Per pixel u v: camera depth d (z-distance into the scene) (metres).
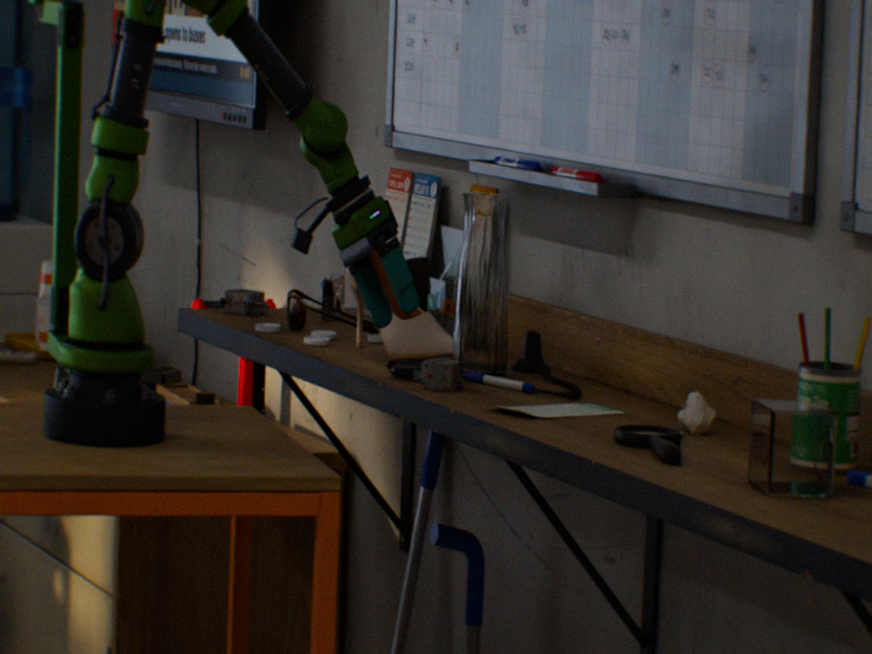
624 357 3.617
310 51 4.595
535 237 3.876
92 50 5.601
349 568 4.453
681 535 3.519
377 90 4.354
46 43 5.873
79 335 3.497
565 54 3.764
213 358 4.995
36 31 5.935
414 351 3.753
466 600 3.838
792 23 3.260
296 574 4.410
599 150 3.679
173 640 4.310
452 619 4.115
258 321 4.103
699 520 2.836
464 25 4.042
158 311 5.254
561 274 3.807
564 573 3.800
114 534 4.266
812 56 3.222
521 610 3.915
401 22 4.238
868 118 3.120
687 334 3.506
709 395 3.426
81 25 3.693
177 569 4.302
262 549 4.375
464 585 4.078
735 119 3.374
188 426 3.672
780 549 2.699
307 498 3.361
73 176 3.707
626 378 3.612
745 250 3.382
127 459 3.391
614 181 3.636
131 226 3.486
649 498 2.927
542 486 3.858
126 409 3.471
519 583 3.921
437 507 4.160
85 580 4.392
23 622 4.684
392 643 4.128
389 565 4.315
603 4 3.669
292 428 4.623
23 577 4.684
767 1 3.309
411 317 3.838
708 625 3.461
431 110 4.143
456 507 4.102
